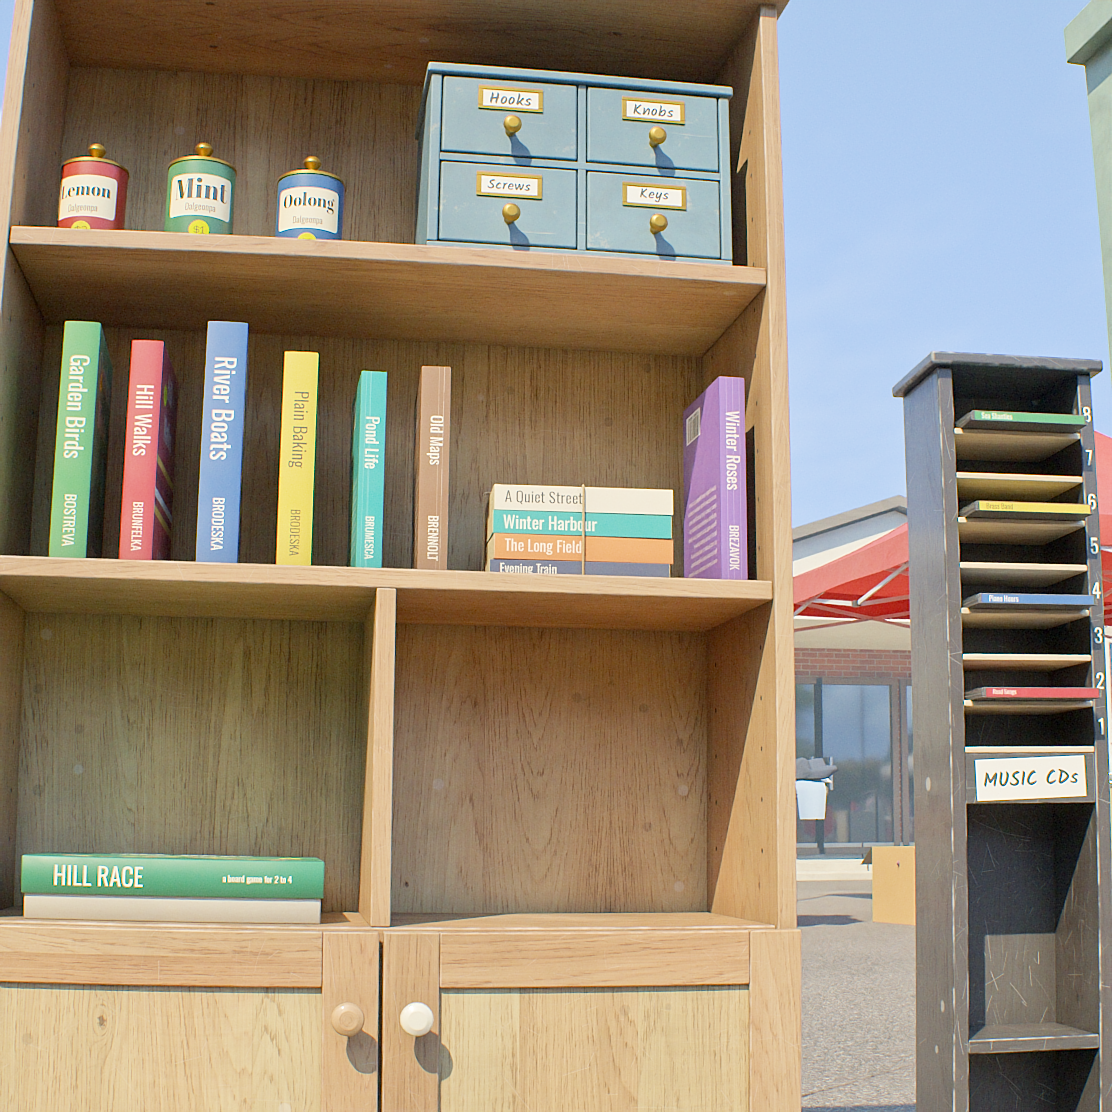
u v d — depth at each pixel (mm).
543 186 1574
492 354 1788
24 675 1646
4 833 1551
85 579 1430
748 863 1579
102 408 1555
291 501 1500
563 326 1719
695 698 1763
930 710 1591
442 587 1477
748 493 1628
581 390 1798
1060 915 1610
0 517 1491
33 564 1417
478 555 1748
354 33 1698
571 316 1684
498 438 1773
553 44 1724
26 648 1651
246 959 1371
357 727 1697
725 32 1692
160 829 1645
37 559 1419
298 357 1523
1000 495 1655
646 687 1756
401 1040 1382
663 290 1600
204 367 1731
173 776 1656
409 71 1789
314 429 1516
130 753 1652
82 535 1458
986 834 1631
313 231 1560
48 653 1654
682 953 1436
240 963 1370
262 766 1673
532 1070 1402
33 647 1652
